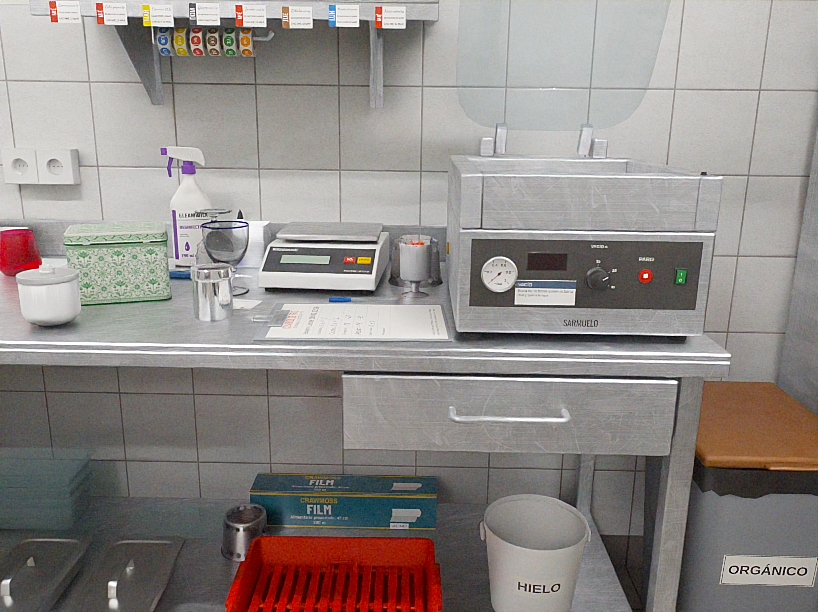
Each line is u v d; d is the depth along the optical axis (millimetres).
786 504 1389
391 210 1795
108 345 1137
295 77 1719
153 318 1275
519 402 1147
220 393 1929
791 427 1488
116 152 1771
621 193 1102
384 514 1801
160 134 1758
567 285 1138
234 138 1758
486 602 1550
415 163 1765
